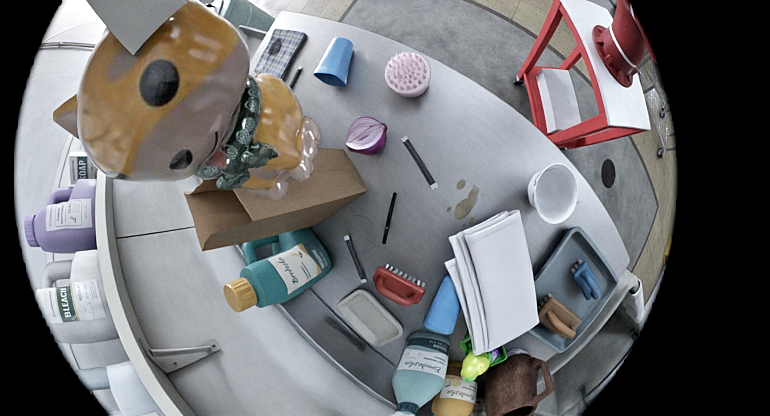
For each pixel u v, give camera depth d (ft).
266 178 0.370
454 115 1.078
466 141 1.052
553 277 0.731
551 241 0.775
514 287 0.720
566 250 0.702
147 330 0.560
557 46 2.202
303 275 1.169
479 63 3.256
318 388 0.884
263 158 0.306
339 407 0.792
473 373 0.663
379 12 4.226
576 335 0.460
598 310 0.385
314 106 1.548
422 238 1.182
